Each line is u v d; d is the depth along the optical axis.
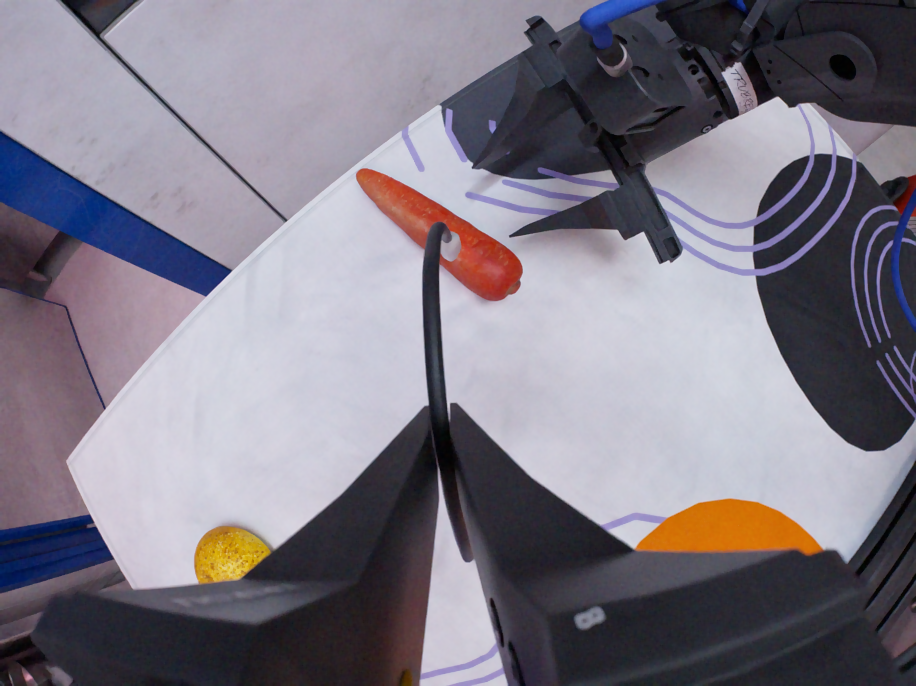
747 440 0.296
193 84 0.286
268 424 0.323
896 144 1.240
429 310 0.094
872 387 0.291
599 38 0.108
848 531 0.274
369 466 0.075
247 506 0.314
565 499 0.300
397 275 0.334
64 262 1.408
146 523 0.317
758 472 0.291
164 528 0.315
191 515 0.316
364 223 0.342
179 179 0.356
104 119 0.245
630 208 0.234
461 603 0.293
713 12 0.152
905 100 0.101
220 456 0.322
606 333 0.316
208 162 0.368
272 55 0.320
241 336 0.336
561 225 0.259
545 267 0.327
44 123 0.202
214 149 0.362
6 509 0.651
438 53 0.461
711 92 0.185
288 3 0.283
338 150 0.497
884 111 0.115
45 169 0.228
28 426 0.877
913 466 0.272
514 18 0.482
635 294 0.319
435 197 0.342
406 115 0.527
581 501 0.299
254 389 0.328
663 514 0.293
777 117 0.336
